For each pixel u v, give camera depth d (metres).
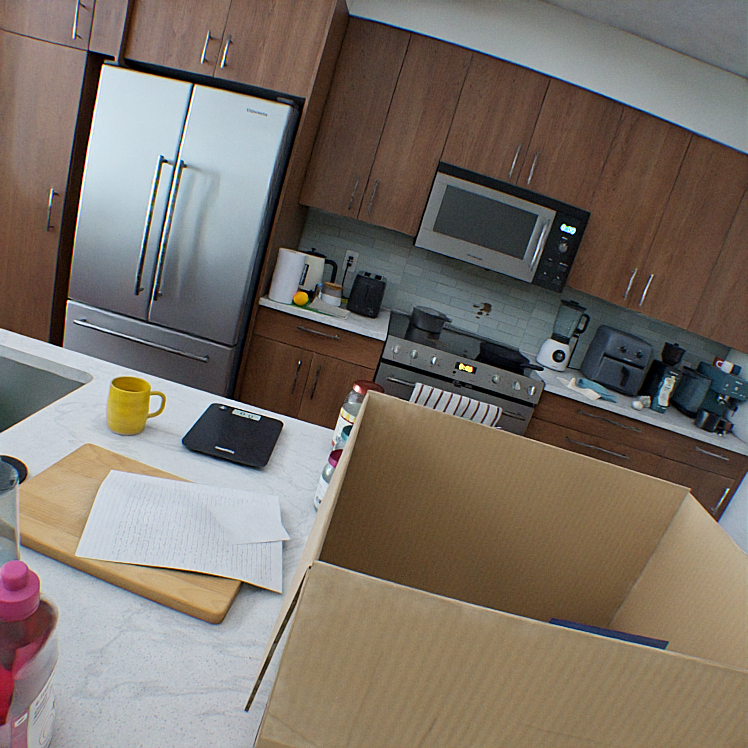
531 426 2.446
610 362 2.611
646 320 2.837
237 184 2.002
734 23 1.744
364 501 0.631
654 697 0.295
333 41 2.034
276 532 0.773
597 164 2.296
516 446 0.590
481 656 0.295
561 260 2.396
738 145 2.188
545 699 0.300
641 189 2.315
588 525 0.614
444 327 2.878
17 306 2.415
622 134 2.240
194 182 2.008
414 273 2.850
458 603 0.288
